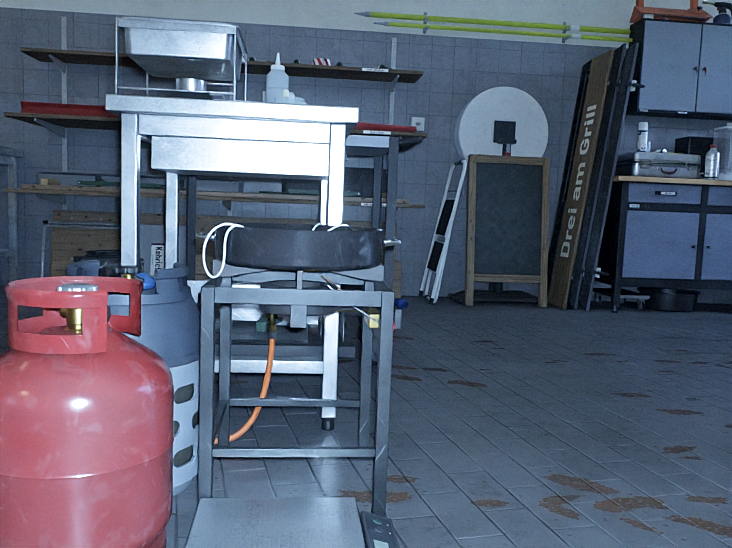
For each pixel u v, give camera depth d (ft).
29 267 14.752
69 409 3.235
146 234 14.271
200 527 3.928
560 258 14.884
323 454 4.403
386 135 13.552
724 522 4.600
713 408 7.350
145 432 3.480
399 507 4.636
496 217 14.422
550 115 15.550
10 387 3.257
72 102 14.492
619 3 15.469
